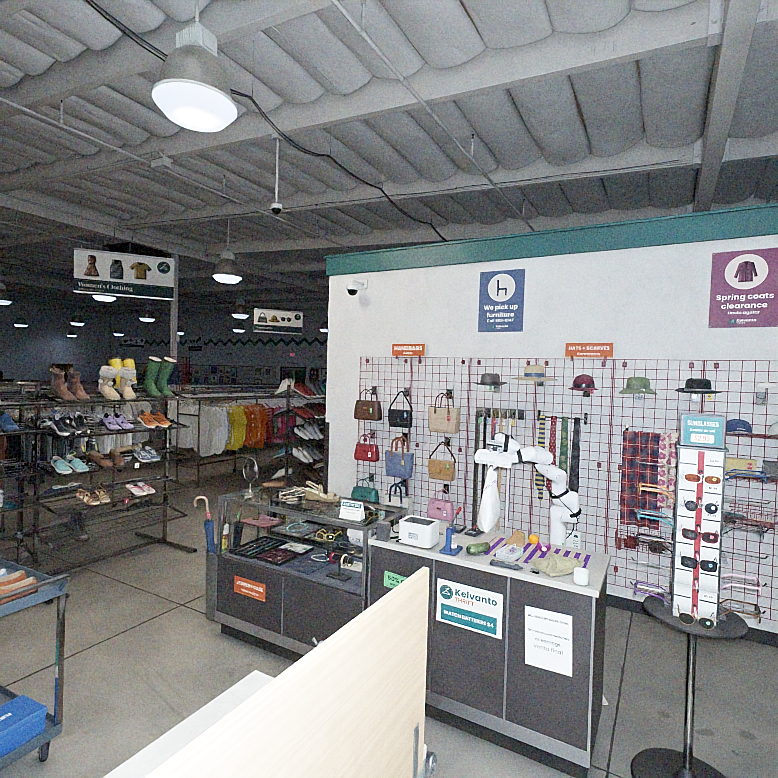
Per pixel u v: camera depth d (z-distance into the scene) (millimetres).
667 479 3685
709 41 3736
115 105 5985
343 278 5332
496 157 6628
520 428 4403
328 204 8398
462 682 2534
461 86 4648
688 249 3764
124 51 4707
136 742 2441
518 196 8069
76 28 4540
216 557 3591
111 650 3215
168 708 2685
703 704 2870
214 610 3612
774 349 3516
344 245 11220
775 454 3519
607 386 4049
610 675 3110
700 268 3727
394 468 4808
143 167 8109
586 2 3744
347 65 4865
